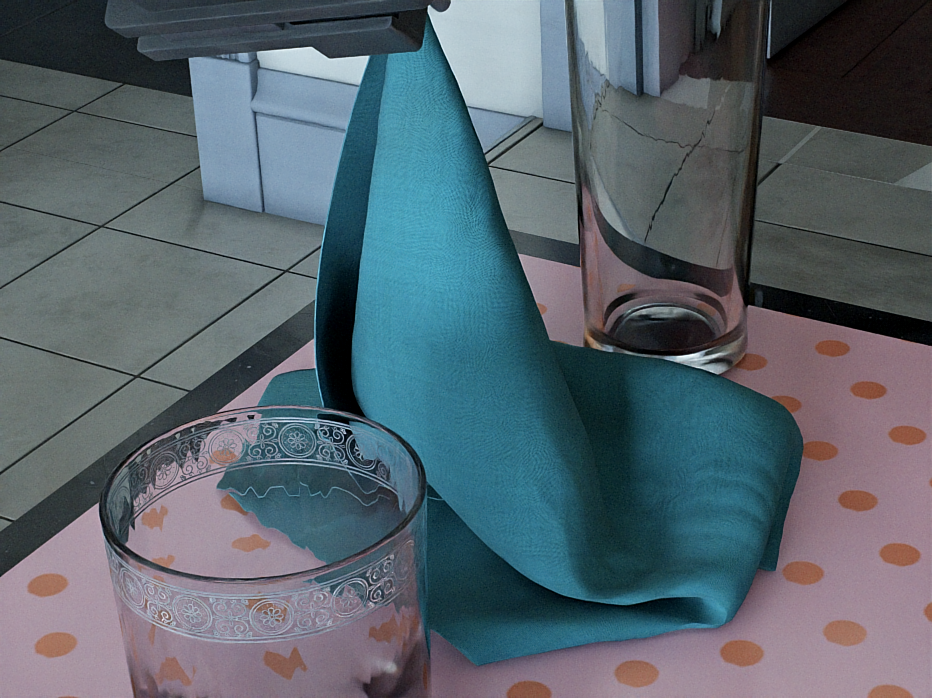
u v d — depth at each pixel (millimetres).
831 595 663
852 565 677
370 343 672
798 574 674
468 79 2827
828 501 710
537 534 649
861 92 2824
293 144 3011
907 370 786
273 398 780
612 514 702
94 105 3500
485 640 636
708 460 691
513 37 2759
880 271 2358
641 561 673
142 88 3559
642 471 714
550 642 637
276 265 2941
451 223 640
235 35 583
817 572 674
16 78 3626
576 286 858
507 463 649
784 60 2940
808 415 761
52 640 659
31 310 2851
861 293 2313
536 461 650
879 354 798
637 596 646
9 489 2450
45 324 2813
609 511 704
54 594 681
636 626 642
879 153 2645
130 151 3321
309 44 576
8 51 3747
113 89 3564
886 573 672
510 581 673
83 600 677
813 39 3008
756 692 622
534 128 2762
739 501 671
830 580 670
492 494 652
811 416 760
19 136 3395
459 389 650
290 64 2977
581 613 646
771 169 2617
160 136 3370
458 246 642
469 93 2836
